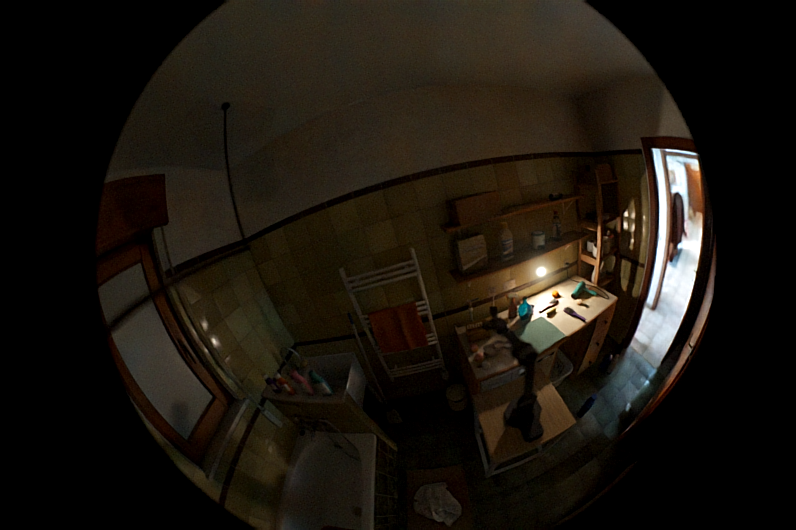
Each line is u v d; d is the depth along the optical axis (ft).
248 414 2.143
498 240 4.047
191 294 2.021
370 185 3.933
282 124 3.044
